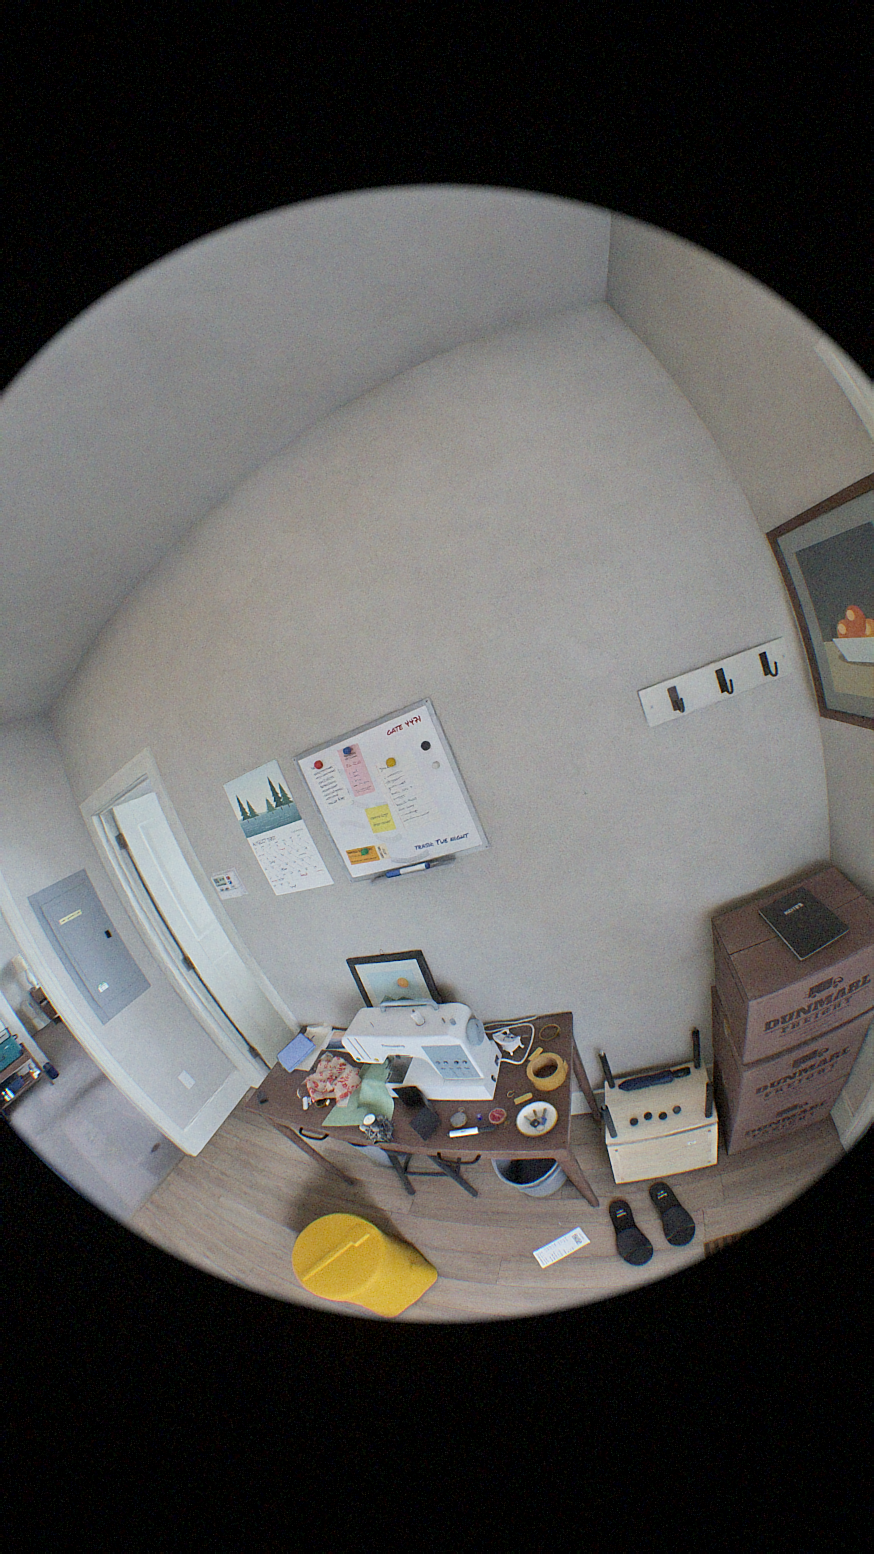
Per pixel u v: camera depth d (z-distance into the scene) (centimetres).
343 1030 133.4
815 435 32.8
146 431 57.4
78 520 68.5
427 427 79.9
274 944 134.0
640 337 57.3
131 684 126.6
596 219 27.4
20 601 76.7
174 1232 65.8
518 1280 49.6
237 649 108.4
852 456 27.8
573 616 83.1
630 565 76.8
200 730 119.6
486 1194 91.3
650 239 25.7
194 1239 65.0
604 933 97.8
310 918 124.4
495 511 81.7
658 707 80.7
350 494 89.2
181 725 122.0
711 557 70.7
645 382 62.3
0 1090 121.8
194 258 21.9
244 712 112.5
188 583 108.8
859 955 45.4
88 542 79.1
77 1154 100.1
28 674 113.8
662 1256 41.1
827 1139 45.8
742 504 64.6
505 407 73.9
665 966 95.0
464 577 87.4
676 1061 101.2
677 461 66.7
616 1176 78.2
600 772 89.2
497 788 96.8
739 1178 55.0
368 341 61.5
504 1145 66.3
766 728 75.3
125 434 54.1
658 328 49.0
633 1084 96.2
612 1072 109.0
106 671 130.7
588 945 99.8
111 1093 173.7
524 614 85.9
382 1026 93.0
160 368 43.0
